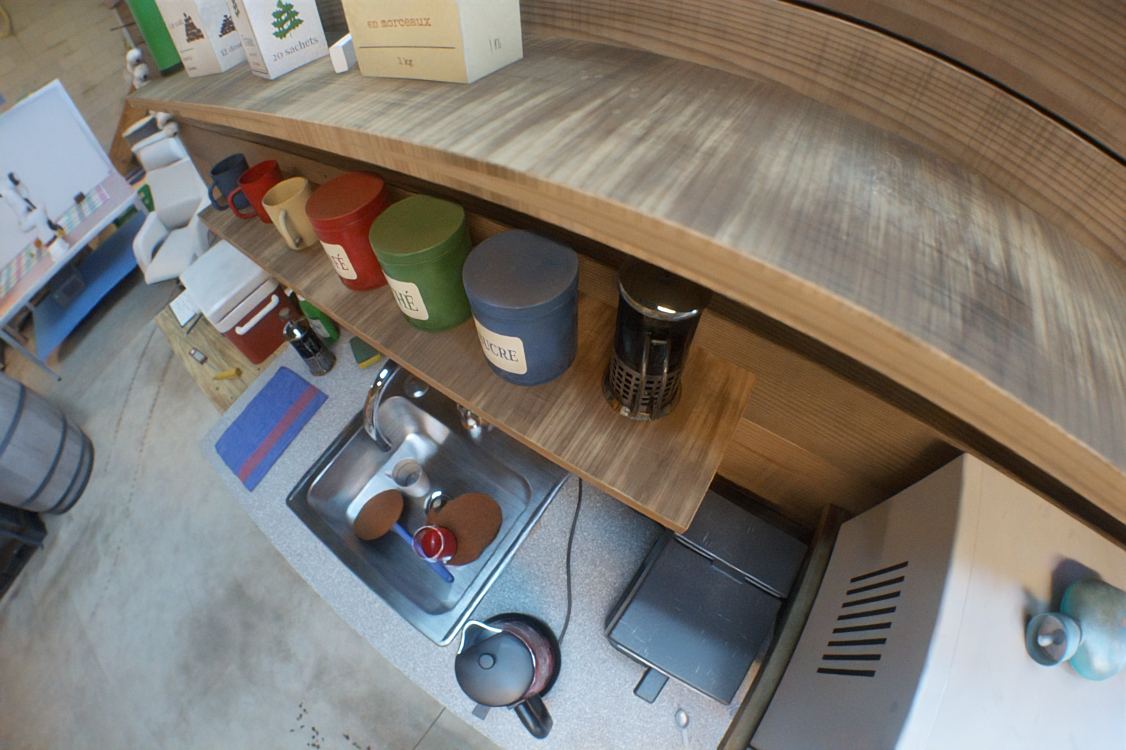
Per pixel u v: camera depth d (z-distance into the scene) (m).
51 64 2.706
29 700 0.943
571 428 0.435
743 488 0.683
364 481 1.063
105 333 2.389
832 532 0.537
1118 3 0.081
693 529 0.531
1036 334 0.123
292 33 0.282
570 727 0.638
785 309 0.148
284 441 0.950
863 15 0.177
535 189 0.174
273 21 0.262
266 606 1.470
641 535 0.847
